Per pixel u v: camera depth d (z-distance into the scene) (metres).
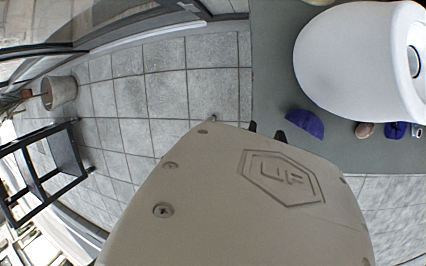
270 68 0.206
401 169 0.167
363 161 0.196
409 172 0.160
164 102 1.083
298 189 0.060
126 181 1.482
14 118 2.489
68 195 2.225
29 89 1.678
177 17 0.756
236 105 0.948
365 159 0.194
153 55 0.995
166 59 0.979
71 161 1.413
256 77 0.216
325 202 0.053
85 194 1.926
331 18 0.086
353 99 0.089
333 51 0.088
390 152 0.172
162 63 0.996
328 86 0.110
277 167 0.072
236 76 0.893
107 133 1.355
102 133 1.379
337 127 0.198
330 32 0.087
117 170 1.474
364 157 0.194
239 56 0.850
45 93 1.063
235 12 0.712
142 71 1.056
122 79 1.126
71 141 1.302
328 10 0.097
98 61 1.144
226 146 0.079
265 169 0.066
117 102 1.208
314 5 0.152
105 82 1.186
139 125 1.209
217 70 0.913
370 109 0.079
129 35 0.976
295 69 0.175
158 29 0.920
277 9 0.174
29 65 0.842
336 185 0.067
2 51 0.418
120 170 1.457
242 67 0.866
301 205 0.051
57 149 1.466
